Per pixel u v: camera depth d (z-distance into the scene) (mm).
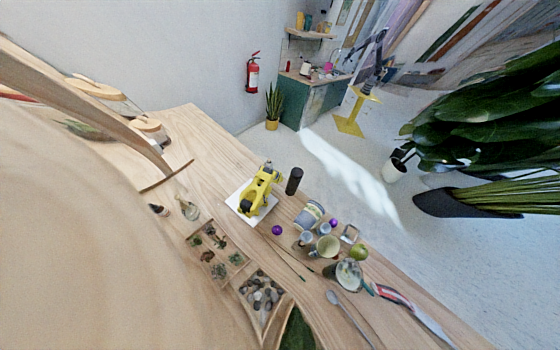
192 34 990
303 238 561
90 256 158
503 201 1496
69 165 216
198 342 130
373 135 2891
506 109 1092
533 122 1165
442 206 1690
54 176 205
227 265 450
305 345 368
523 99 1091
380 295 453
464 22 5767
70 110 363
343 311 423
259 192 445
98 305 142
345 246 558
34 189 195
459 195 1648
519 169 1872
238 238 527
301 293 432
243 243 519
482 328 1271
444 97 1287
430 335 453
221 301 393
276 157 2024
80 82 680
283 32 1482
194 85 1142
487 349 477
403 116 4135
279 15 1367
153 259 155
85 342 134
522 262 1665
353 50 1810
